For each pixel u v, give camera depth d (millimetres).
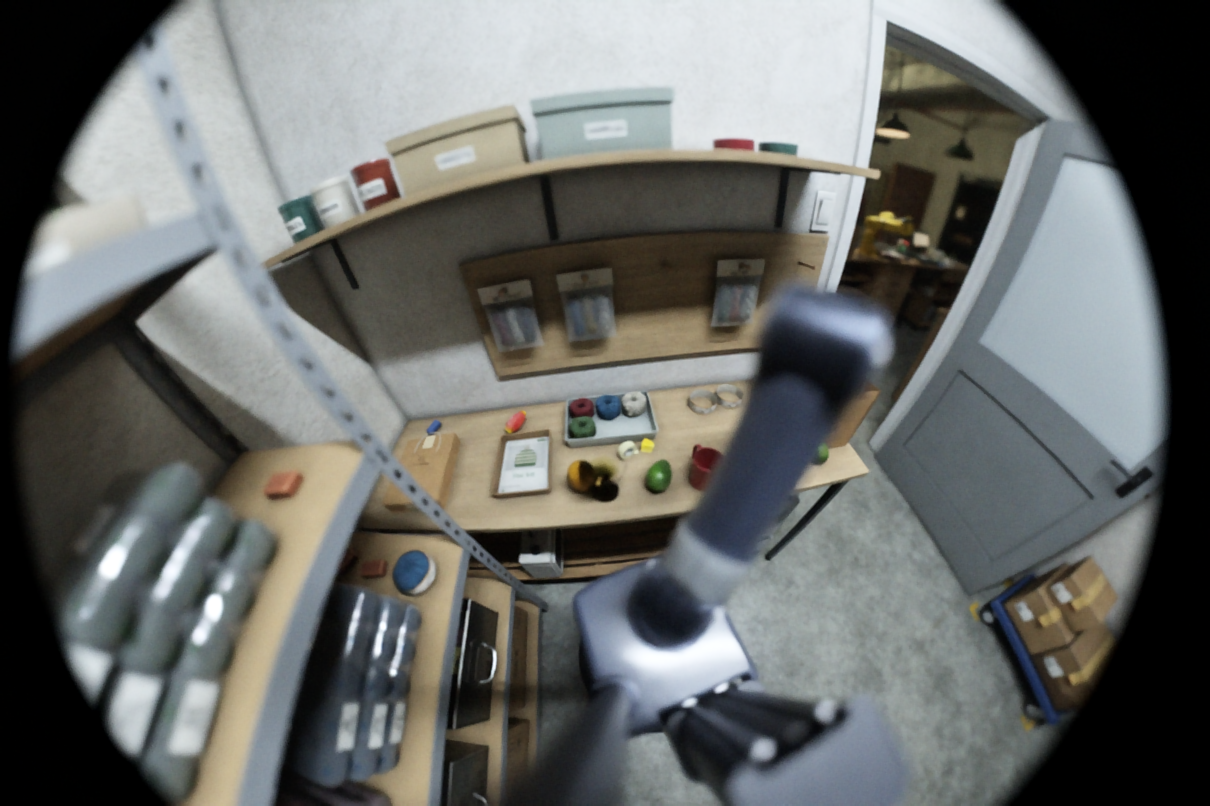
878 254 2154
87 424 152
